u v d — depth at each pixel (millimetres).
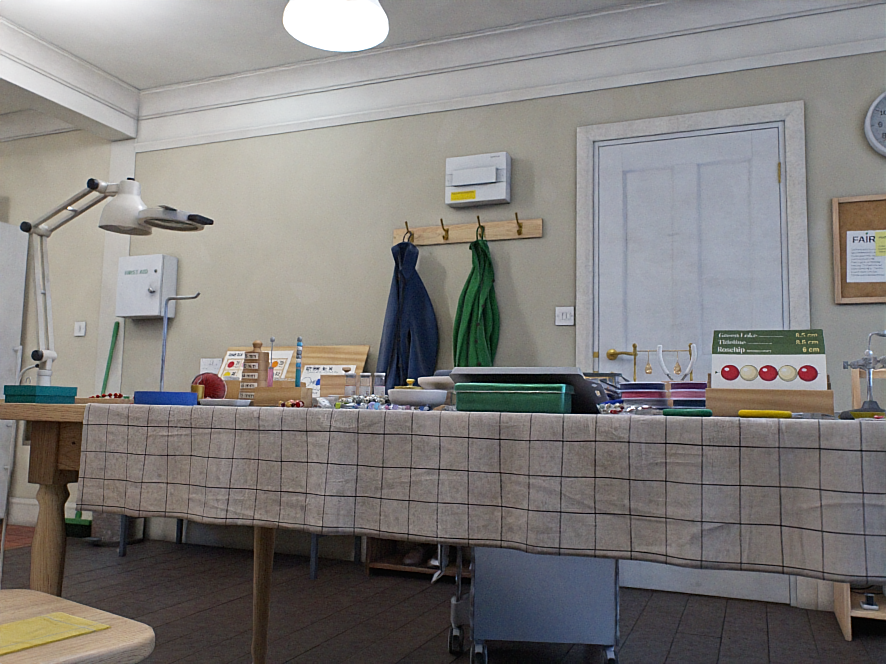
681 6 3441
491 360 3662
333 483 1161
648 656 2410
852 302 3106
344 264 4043
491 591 2260
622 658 2385
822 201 3207
